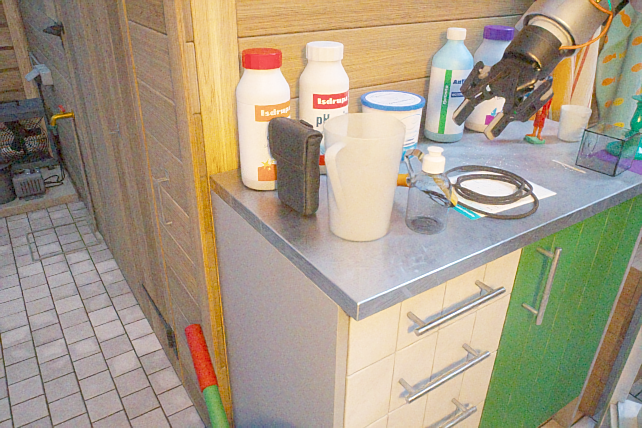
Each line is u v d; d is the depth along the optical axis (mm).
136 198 1488
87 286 2102
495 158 1053
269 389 979
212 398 993
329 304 678
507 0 1229
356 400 774
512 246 771
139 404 1561
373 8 1021
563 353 1204
